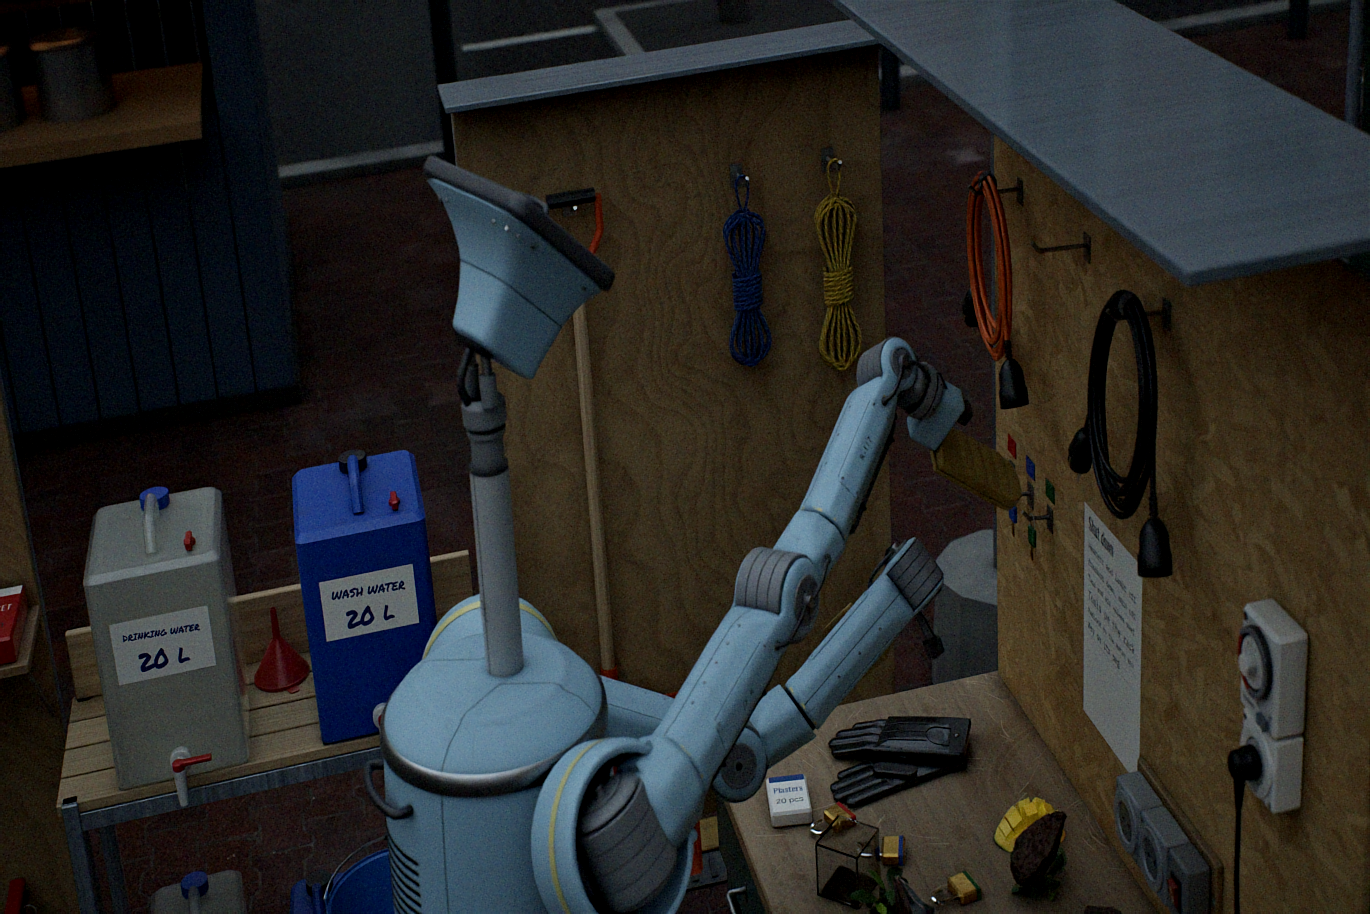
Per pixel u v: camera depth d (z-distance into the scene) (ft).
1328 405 7.273
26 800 12.963
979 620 16.552
